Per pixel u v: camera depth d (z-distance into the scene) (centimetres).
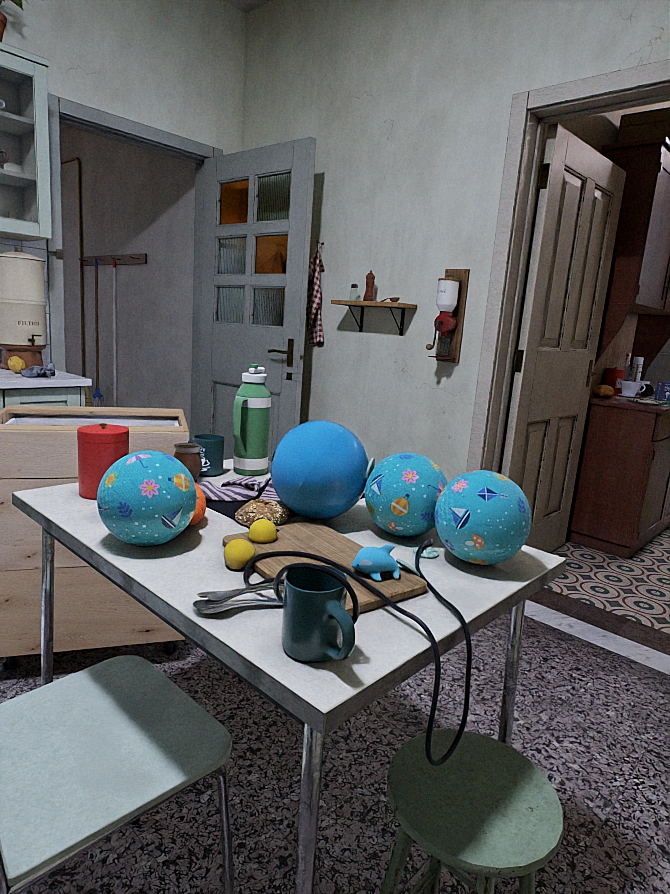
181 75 309.7
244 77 336.8
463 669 206.0
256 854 129.4
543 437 287.8
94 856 126.1
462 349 256.8
